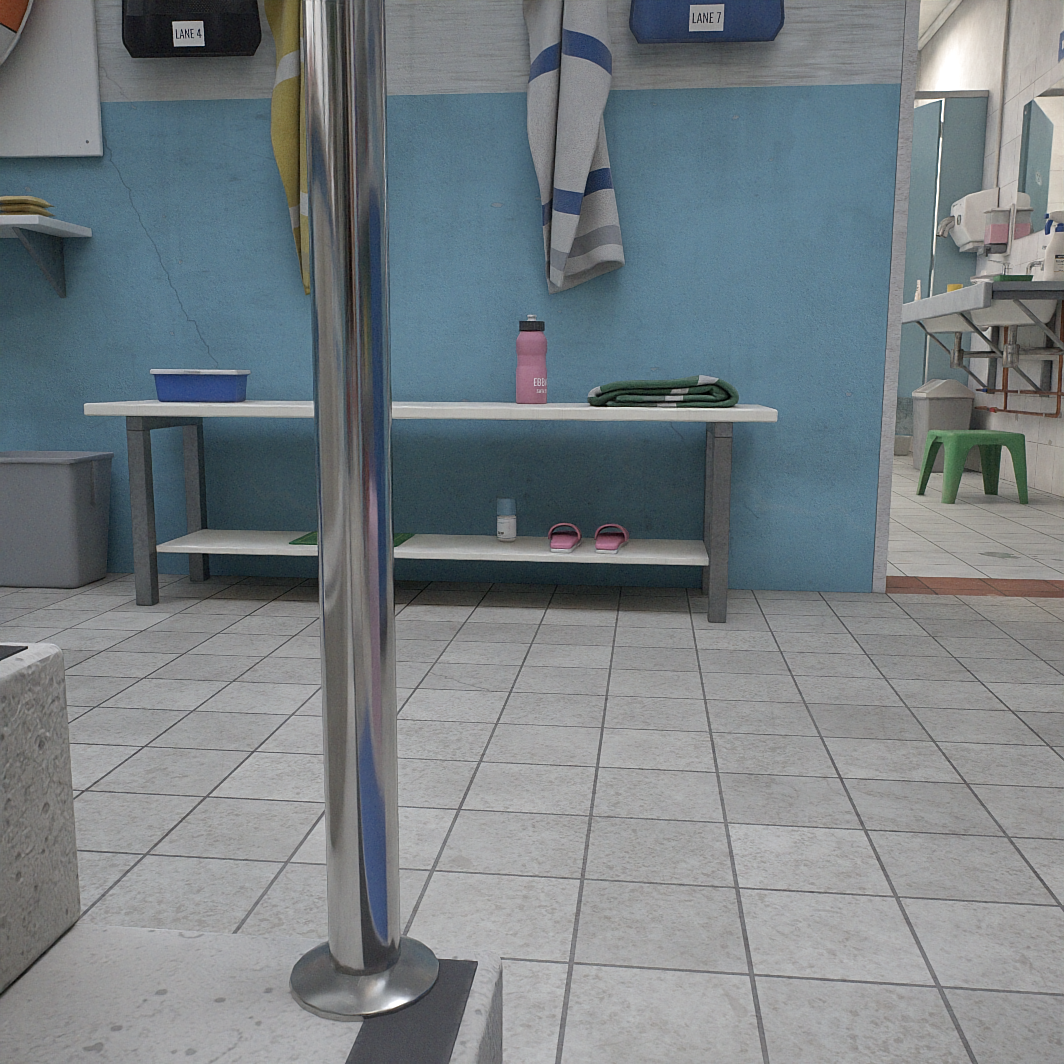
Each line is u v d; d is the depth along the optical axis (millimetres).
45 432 2552
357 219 485
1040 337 4590
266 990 552
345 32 471
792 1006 827
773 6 2166
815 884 1025
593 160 2253
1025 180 4797
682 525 2419
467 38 2301
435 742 1413
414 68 2323
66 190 2452
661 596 2347
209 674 1725
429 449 2455
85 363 2513
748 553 2412
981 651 1893
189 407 2131
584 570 2460
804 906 983
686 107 2275
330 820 538
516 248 2361
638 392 2094
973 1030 798
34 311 2506
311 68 479
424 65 2320
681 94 2272
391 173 2365
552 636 1985
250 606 2226
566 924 948
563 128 2191
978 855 1089
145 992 550
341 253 486
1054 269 3729
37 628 2027
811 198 2276
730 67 2252
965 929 943
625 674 1737
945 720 1514
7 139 2429
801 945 916
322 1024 523
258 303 2445
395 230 2384
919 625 2088
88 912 965
